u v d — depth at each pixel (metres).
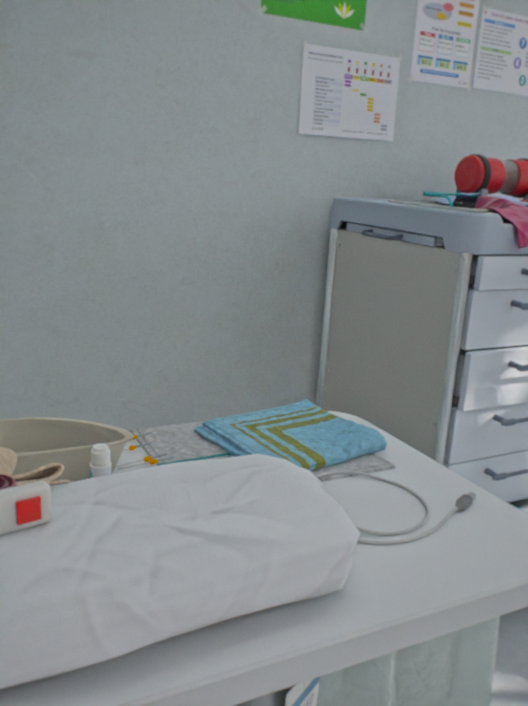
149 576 0.481
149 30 1.504
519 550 0.682
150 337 1.689
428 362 1.502
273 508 0.563
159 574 0.485
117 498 0.556
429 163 1.946
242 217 1.721
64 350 1.598
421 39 1.829
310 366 1.935
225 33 1.583
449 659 1.174
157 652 0.508
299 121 1.723
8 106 1.414
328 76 1.730
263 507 0.562
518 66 2.003
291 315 1.862
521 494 1.635
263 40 1.630
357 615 0.566
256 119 1.672
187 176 1.629
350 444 0.858
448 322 1.438
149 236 1.623
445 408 1.450
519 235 1.386
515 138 2.071
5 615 0.434
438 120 1.923
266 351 1.855
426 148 1.928
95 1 1.439
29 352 1.562
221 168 1.663
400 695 1.162
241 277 1.763
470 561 0.657
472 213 1.350
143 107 1.541
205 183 1.654
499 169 1.816
